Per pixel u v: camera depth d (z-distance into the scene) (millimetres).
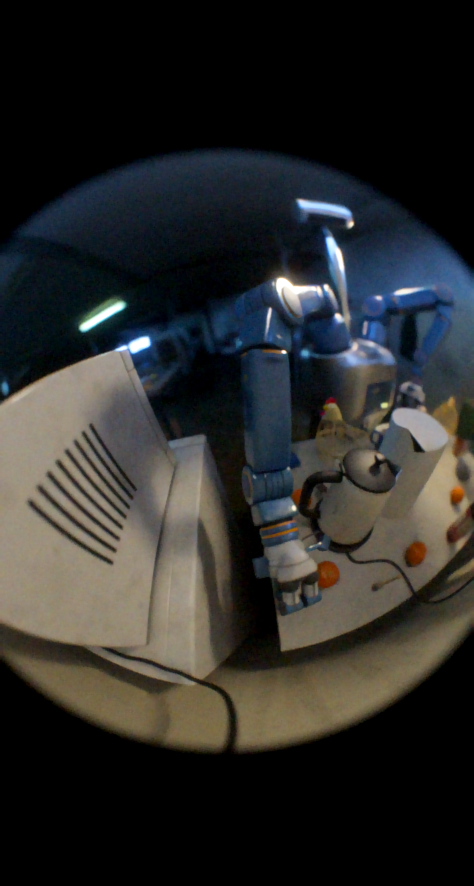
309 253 1993
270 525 234
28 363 2949
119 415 223
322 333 410
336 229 785
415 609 127
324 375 506
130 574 162
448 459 338
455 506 212
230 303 6748
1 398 3133
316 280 2769
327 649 199
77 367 142
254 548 1090
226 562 429
